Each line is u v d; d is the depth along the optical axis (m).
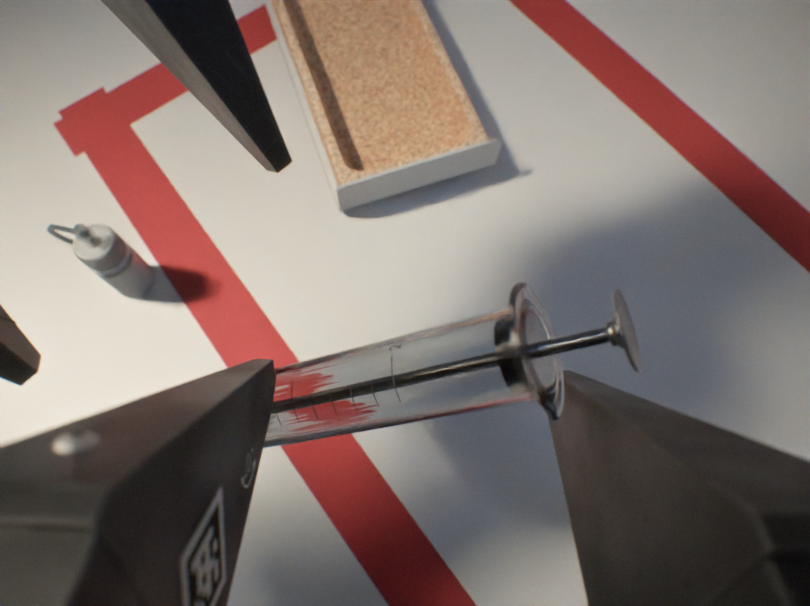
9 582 0.060
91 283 0.361
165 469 0.083
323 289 0.360
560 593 0.298
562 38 0.433
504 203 0.381
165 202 0.382
